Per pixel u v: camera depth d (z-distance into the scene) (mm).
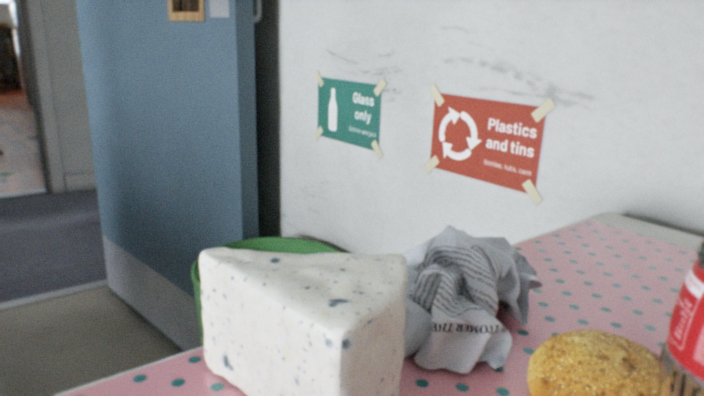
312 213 1194
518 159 743
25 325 1718
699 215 574
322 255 277
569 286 408
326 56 1061
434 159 869
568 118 676
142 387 276
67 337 1659
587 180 668
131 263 1754
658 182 602
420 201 913
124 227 1742
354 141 1031
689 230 584
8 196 3006
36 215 2722
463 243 360
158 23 1325
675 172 586
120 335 1679
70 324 1732
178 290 1530
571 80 665
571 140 677
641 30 591
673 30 566
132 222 1685
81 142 3108
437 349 292
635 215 628
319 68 1087
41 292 1934
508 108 743
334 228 1134
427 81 857
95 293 1940
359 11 961
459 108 812
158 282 1623
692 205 578
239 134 1159
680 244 511
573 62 659
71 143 3077
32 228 2545
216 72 1178
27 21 2803
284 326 230
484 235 813
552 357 263
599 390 239
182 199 1409
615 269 442
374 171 998
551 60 682
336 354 210
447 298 302
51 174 3040
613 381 240
